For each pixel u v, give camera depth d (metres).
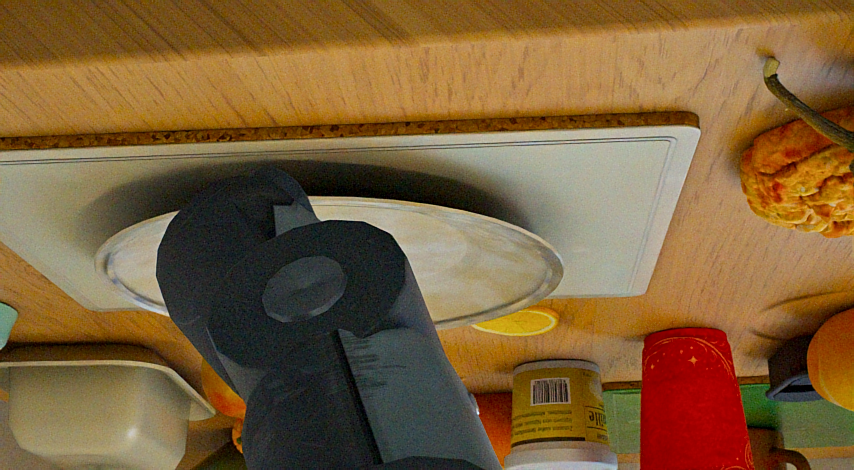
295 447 0.099
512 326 0.699
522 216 0.511
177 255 0.126
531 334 0.707
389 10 0.384
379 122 0.436
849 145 0.390
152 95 0.414
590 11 0.377
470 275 0.563
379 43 0.382
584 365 0.790
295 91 0.412
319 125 0.438
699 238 0.561
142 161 0.451
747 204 0.519
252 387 0.109
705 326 0.712
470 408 0.105
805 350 0.728
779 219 0.479
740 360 0.796
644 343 0.734
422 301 0.115
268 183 0.132
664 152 0.447
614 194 0.488
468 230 0.503
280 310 0.111
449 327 0.612
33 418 0.733
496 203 0.496
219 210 0.126
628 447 1.086
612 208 0.503
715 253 0.582
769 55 0.390
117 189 0.478
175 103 0.420
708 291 0.644
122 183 0.472
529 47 0.383
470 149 0.443
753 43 0.382
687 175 0.487
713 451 0.682
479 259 0.543
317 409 0.100
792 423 0.979
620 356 0.783
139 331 0.713
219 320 0.113
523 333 0.707
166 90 0.410
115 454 0.750
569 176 0.469
